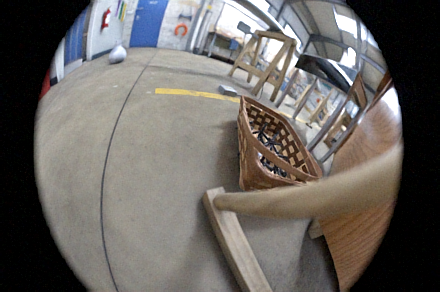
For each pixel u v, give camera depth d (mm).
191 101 557
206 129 443
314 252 206
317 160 752
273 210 95
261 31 984
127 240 129
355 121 432
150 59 1056
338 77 385
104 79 447
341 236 133
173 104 484
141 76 608
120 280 60
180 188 257
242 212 142
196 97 609
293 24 2883
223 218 202
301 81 6170
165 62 1066
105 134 246
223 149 402
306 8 1600
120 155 237
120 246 112
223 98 738
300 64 803
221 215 205
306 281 125
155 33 2067
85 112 241
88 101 279
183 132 387
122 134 279
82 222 82
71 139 153
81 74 392
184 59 1530
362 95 281
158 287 90
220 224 192
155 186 234
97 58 847
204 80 905
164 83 618
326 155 737
